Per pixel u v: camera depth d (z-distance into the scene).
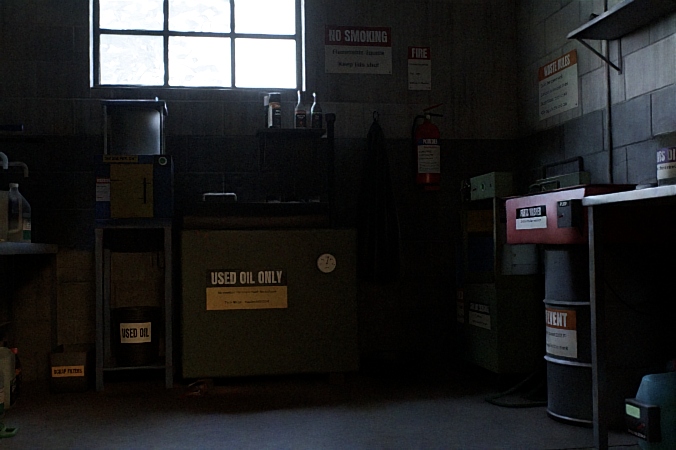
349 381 4.054
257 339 3.879
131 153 4.005
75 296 4.276
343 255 3.965
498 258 3.602
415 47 4.641
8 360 3.468
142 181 3.947
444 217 4.644
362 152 4.572
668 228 2.795
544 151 4.369
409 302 4.591
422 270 4.611
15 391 3.577
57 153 4.284
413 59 4.637
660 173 2.334
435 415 3.213
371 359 4.119
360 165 4.567
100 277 3.898
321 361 3.929
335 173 4.541
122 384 4.068
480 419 3.127
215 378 4.211
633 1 3.032
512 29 4.753
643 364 2.928
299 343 3.913
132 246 4.335
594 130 3.814
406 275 4.598
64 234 4.277
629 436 2.820
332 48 4.556
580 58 3.947
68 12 4.317
